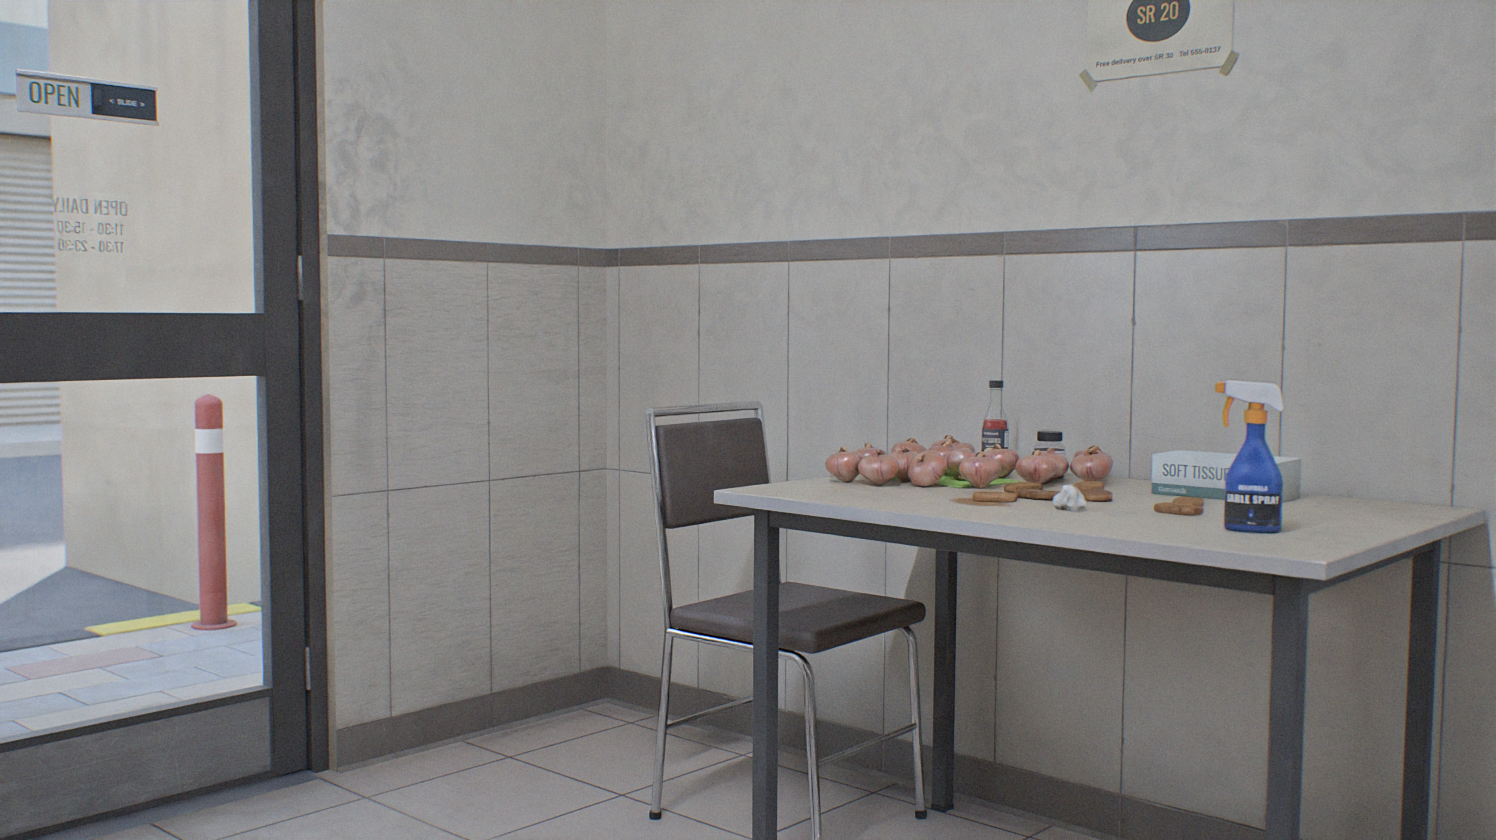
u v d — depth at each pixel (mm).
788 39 3363
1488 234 2365
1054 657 2969
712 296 3578
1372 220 2489
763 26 3414
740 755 3453
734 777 3288
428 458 3447
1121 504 2417
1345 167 2515
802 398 3396
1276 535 2077
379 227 3309
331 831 2930
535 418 3687
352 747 3336
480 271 3530
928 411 3151
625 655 3873
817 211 3333
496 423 3594
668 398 3705
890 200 3189
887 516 2326
